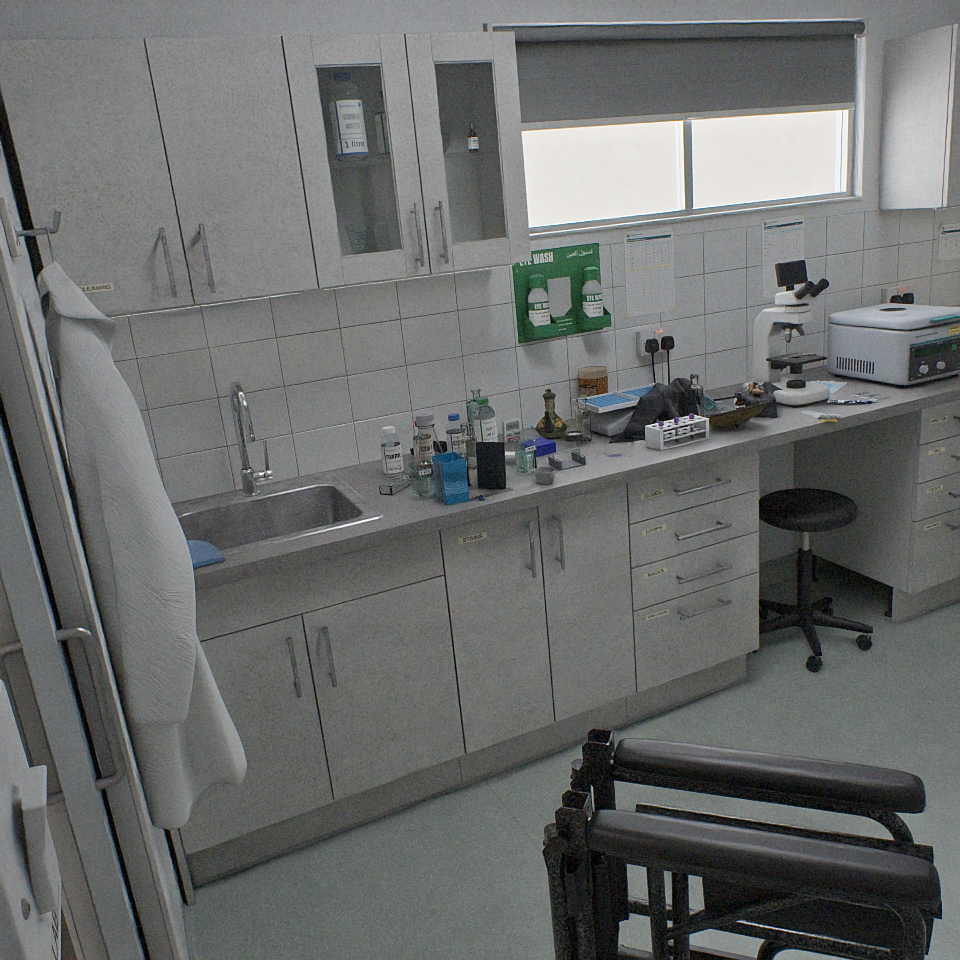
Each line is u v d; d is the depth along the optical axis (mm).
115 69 2029
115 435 1483
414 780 2573
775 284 3390
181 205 2155
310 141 2247
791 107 3250
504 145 2469
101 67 2016
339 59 2231
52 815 1275
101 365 1471
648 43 2959
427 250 2446
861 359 3219
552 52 2823
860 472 3332
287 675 2253
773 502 3128
